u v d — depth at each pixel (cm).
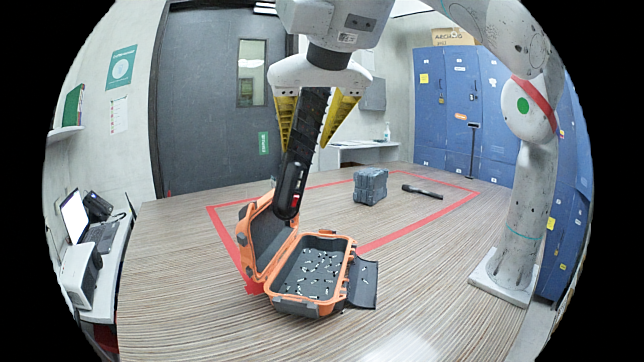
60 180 56.4
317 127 39.1
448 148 159.4
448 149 159.6
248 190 111.0
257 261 43.8
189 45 113.5
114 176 99.7
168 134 123.8
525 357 47.8
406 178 130.4
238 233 35.6
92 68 64.2
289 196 38.8
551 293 76.4
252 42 313.8
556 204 83.9
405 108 228.0
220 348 28.9
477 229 65.9
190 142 133.8
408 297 41.3
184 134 130.2
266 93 154.4
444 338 29.1
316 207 89.8
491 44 11.4
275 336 33.1
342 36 18.8
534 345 51.1
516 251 33.7
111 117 89.6
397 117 223.4
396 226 72.7
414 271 49.5
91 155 85.1
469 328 29.5
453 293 39.9
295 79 25.3
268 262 43.8
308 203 93.9
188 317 34.3
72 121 57.2
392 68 205.1
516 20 6.2
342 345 31.4
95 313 28.6
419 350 28.0
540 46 6.9
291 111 31.6
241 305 39.9
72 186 76.1
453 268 48.3
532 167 29.5
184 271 48.2
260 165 166.1
